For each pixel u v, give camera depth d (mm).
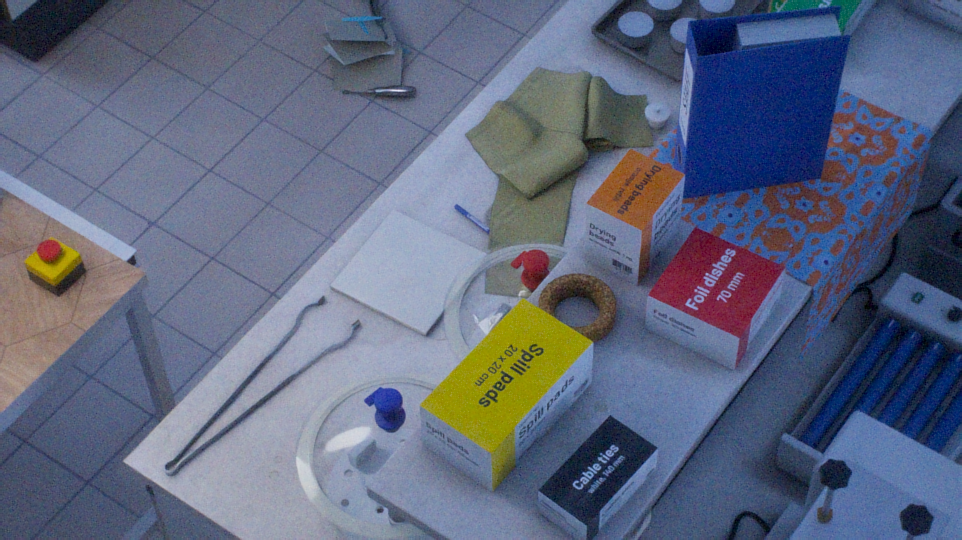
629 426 2411
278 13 4797
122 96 4625
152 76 4666
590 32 3481
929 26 2846
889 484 2345
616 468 2308
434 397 2326
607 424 2349
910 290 2970
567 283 2523
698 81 2442
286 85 4639
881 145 2699
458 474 2371
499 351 2367
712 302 2433
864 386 2922
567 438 2401
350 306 3097
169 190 4434
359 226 3203
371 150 4500
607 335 2501
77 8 4737
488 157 3291
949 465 2464
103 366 4123
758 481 2872
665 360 2474
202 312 4207
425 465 2380
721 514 2838
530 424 2338
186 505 2878
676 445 2391
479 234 3187
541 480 2363
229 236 4343
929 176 3245
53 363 3029
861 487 2343
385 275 3121
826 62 2456
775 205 2634
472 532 2319
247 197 4416
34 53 4678
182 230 4357
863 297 3087
